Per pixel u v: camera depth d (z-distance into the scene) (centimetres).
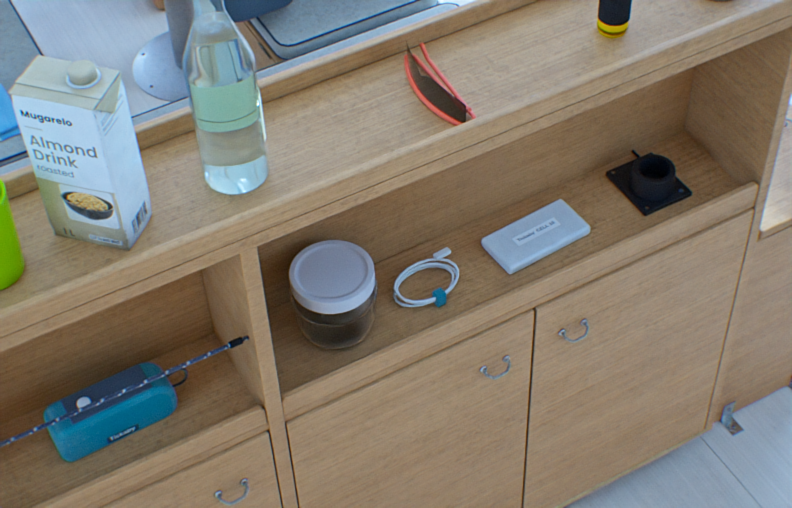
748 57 174.2
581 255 178.7
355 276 163.4
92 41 309.6
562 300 176.3
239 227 136.9
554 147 182.0
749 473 225.0
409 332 170.6
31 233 139.8
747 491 222.9
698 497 222.2
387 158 141.9
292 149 147.4
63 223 137.6
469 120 149.8
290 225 140.5
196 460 159.5
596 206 184.8
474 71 155.5
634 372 198.9
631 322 188.9
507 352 177.8
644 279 183.2
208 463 160.4
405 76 155.3
